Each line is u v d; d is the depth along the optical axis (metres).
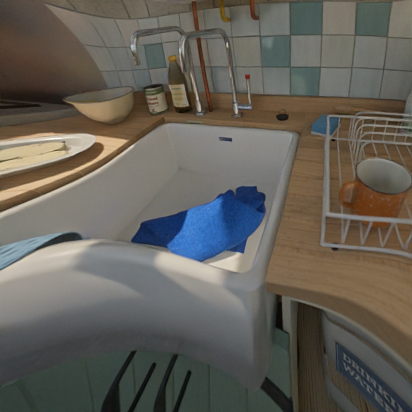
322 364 0.735
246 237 0.568
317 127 0.611
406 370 0.559
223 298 0.303
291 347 0.447
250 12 0.624
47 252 0.359
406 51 0.608
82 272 0.342
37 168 0.525
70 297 0.374
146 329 0.405
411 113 0.563
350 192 0.415
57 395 0.641
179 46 0.438
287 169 0.511
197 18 0.670
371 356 0.591
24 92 1.079
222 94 0.819
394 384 0.594
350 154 0.530
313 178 0.462
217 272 0.296
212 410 0.564
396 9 0.565
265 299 0.315
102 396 0.639
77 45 0.886
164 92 0.825
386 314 0.241
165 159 0.785
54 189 0.488
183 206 0.695
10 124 0.791
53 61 0.954
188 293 0.325
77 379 0.617
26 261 0.357
